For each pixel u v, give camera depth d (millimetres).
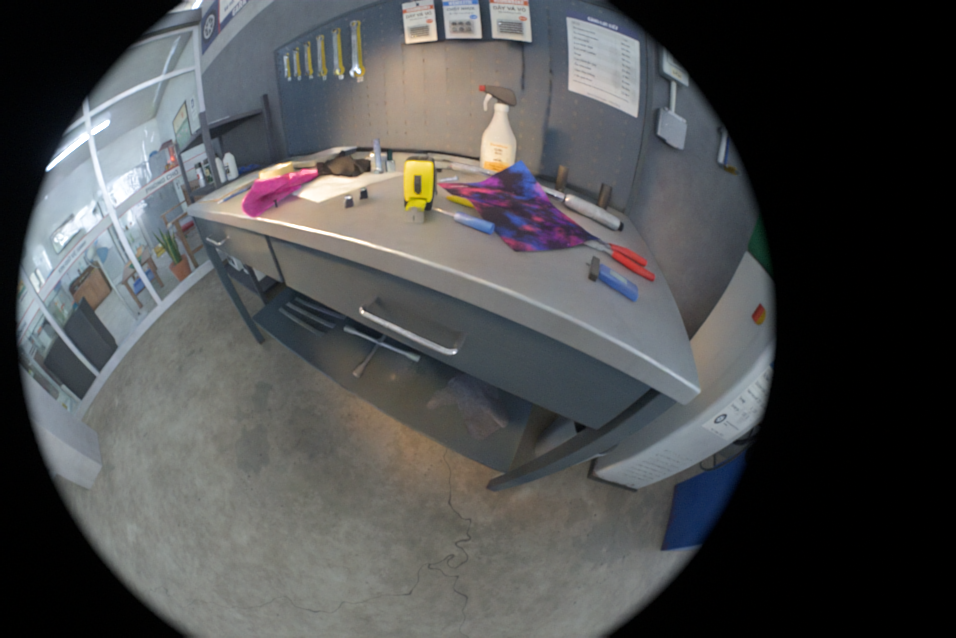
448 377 936
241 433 954
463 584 490
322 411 1057
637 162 316
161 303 1585
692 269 353
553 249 272
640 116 216
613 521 493
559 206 397
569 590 324
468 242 279
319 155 791
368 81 579
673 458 331
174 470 734
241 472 816
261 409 1053
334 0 310
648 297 206
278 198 450
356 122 734
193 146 972
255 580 445
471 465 858
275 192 472
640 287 220
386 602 450
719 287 265
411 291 313
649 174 332
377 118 687
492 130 422
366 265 329
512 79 381
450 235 291
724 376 163
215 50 577
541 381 278
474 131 570
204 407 1030
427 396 886
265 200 458
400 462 891
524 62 319
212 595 295
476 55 369
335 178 518
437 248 270
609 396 217
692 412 263
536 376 278
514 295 216
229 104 970
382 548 634
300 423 1013
